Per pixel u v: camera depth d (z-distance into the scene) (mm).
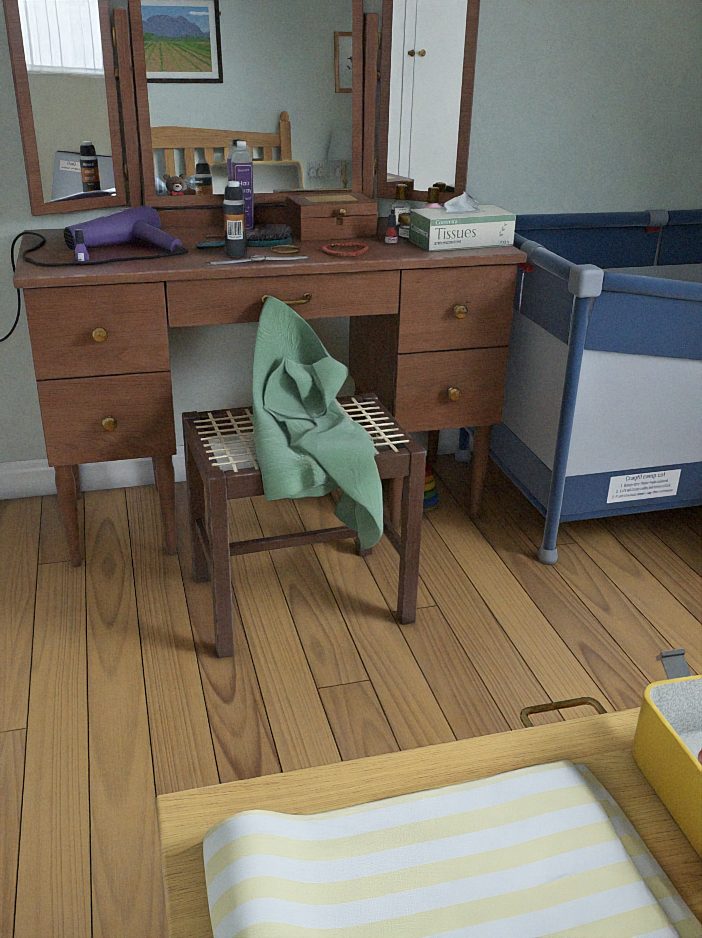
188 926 854
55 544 2381
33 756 1716
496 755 1057
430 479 2556
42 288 1931
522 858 905
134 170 2245
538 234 2611
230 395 2644
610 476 2293
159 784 1661
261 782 1013
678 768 956
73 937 1388
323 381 1980
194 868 911
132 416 2110
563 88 2498
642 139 2624
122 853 1526
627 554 2394
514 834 929
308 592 2211
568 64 2472
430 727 1806
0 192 2247
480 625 2107
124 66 2138
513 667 1976
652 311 2104
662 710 1055
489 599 2200
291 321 2047
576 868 894
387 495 2655
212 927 837
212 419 2033
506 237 2226
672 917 853
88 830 1566
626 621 2132
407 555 2017
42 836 1553
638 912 850
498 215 2193
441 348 2240
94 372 2041
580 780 995
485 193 2573
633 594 2231
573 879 883
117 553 2348
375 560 2344
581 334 2071
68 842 1543
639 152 2639
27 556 2327
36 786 1651
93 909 1431
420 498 1960
